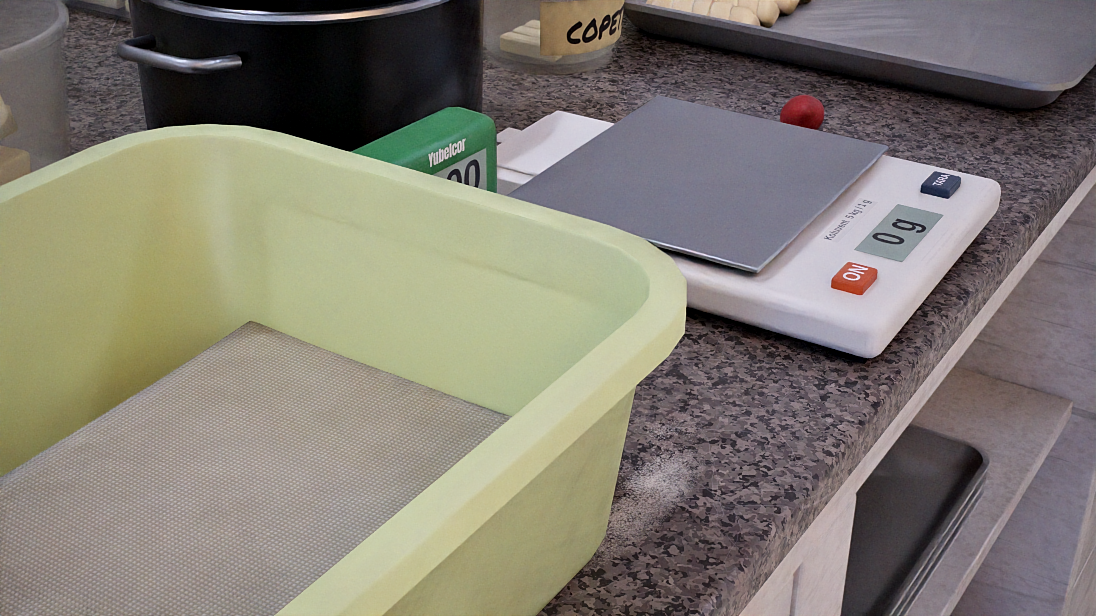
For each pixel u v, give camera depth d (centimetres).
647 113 78.8
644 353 44.4
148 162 57.0
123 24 99.4
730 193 70.3
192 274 59.3
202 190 58.3
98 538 48.1
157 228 58.0
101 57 93.9
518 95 89.2
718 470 56.3
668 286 47.5
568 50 91.3
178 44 70.9
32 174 54.0
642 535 52.9
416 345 55.9
